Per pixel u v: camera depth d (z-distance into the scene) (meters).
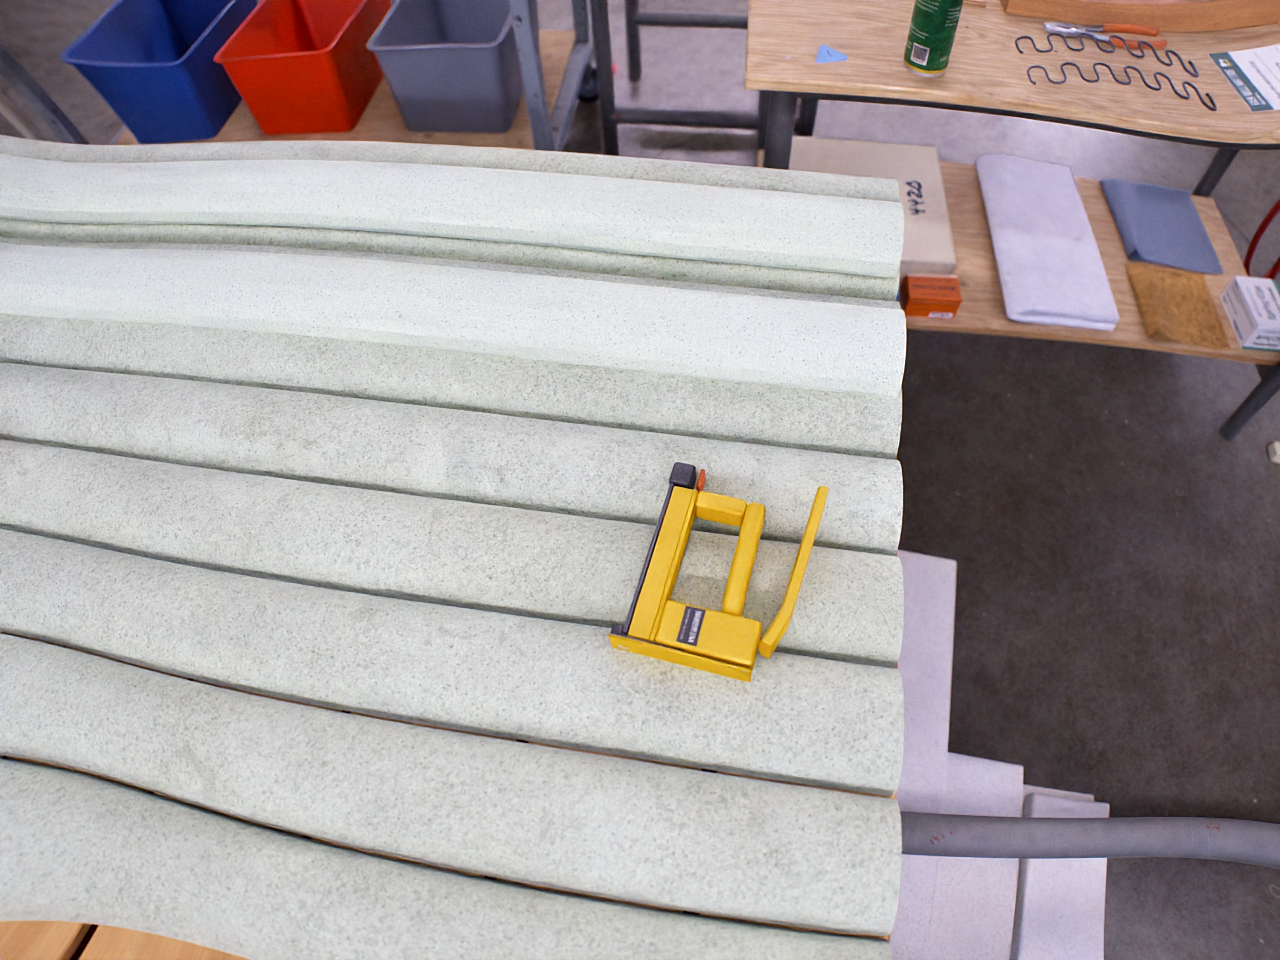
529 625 0.622
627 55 2.500
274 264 0.781
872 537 0.661
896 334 0.709
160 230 0.896
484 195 0.828
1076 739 1.348
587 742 0.584
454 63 1.772
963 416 1.719
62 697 0.585
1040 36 1.124
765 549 0.648
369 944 0.496
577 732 0.582
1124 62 1.091
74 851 0.524
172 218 0.877
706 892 0.520
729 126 1.969
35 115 2.504
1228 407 1.719
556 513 0.687
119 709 0.580
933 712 1.189
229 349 0.777
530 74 1.695
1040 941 1.074
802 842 0.526
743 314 0.727
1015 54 1.091
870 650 0.611
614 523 0.671
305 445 0.713
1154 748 1.328
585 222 0.814
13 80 1.789
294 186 0.850
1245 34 1.123
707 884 0.520
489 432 0.712
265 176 0.860
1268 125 1.003
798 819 0.536
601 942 0.499
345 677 0.600
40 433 0.746
